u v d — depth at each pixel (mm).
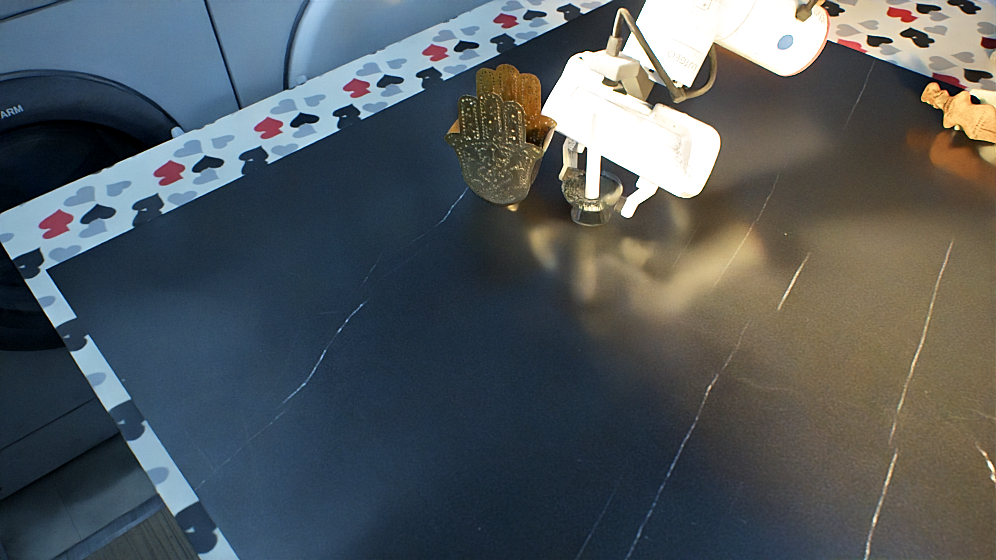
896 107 980
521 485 618
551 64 1098
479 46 1147
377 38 1386
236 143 991
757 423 651
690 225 836
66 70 1119
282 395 694
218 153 977
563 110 845
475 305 764
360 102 1049
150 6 1147
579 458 634
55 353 1347
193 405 690
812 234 817
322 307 771
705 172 775
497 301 767
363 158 953
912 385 672
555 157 936
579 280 783
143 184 936
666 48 756
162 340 749
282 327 754
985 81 1016
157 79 1212
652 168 783
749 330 725
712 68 837
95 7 1099
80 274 823
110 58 1149
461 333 738
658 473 621
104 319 773
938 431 637
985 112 887
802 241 810
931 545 568
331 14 1306
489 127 802
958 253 786
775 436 641
